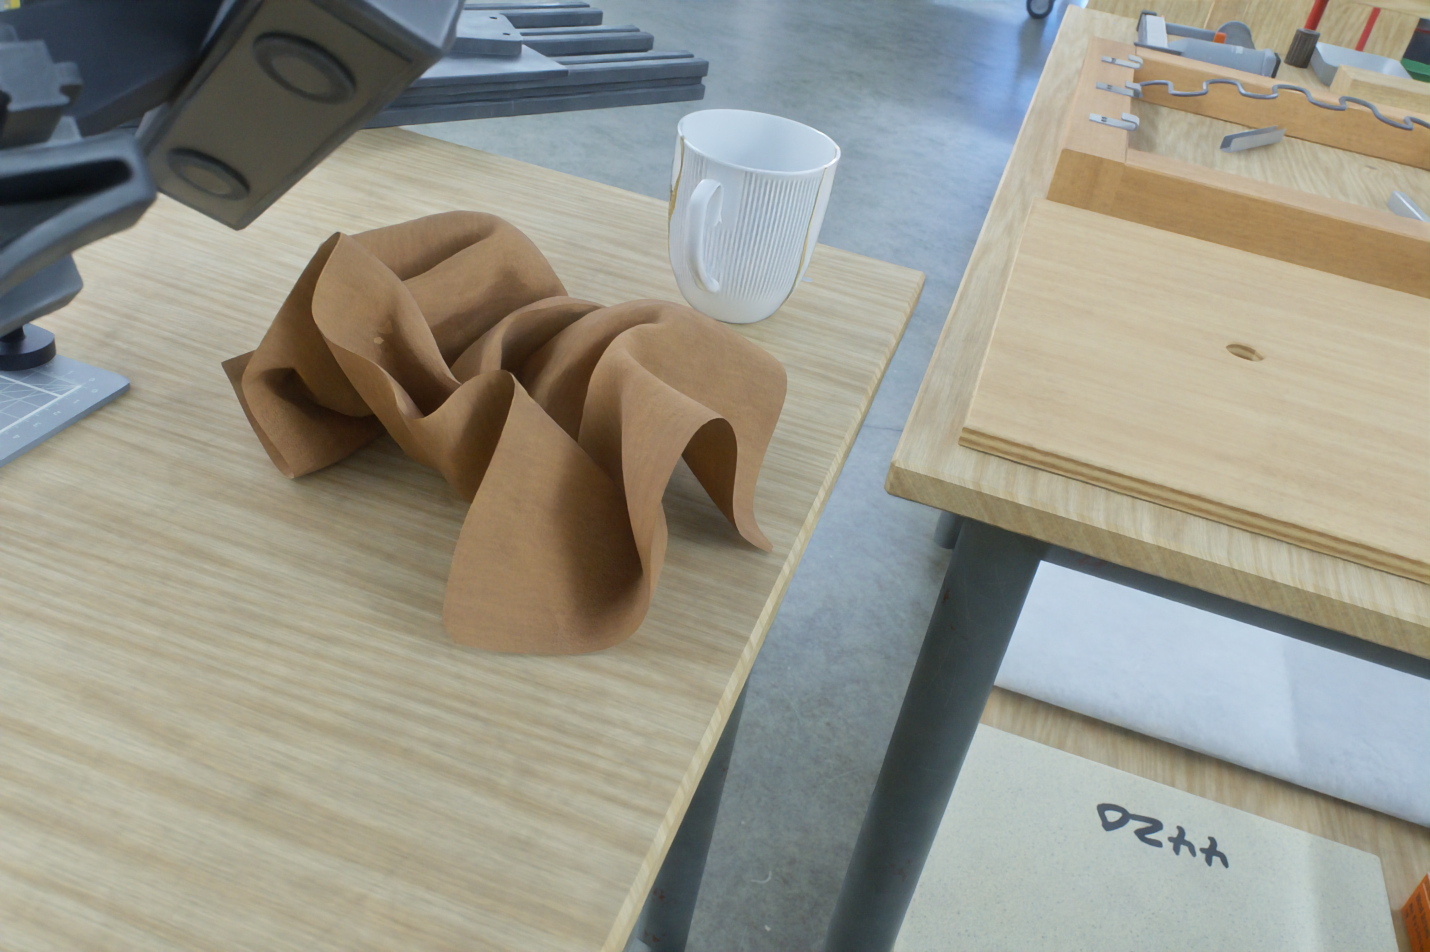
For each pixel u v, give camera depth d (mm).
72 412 472
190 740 352
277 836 330
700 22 4601
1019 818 1085
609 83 896
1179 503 550
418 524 454
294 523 443
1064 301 707
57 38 217
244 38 215
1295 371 676
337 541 438
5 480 436
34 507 426
